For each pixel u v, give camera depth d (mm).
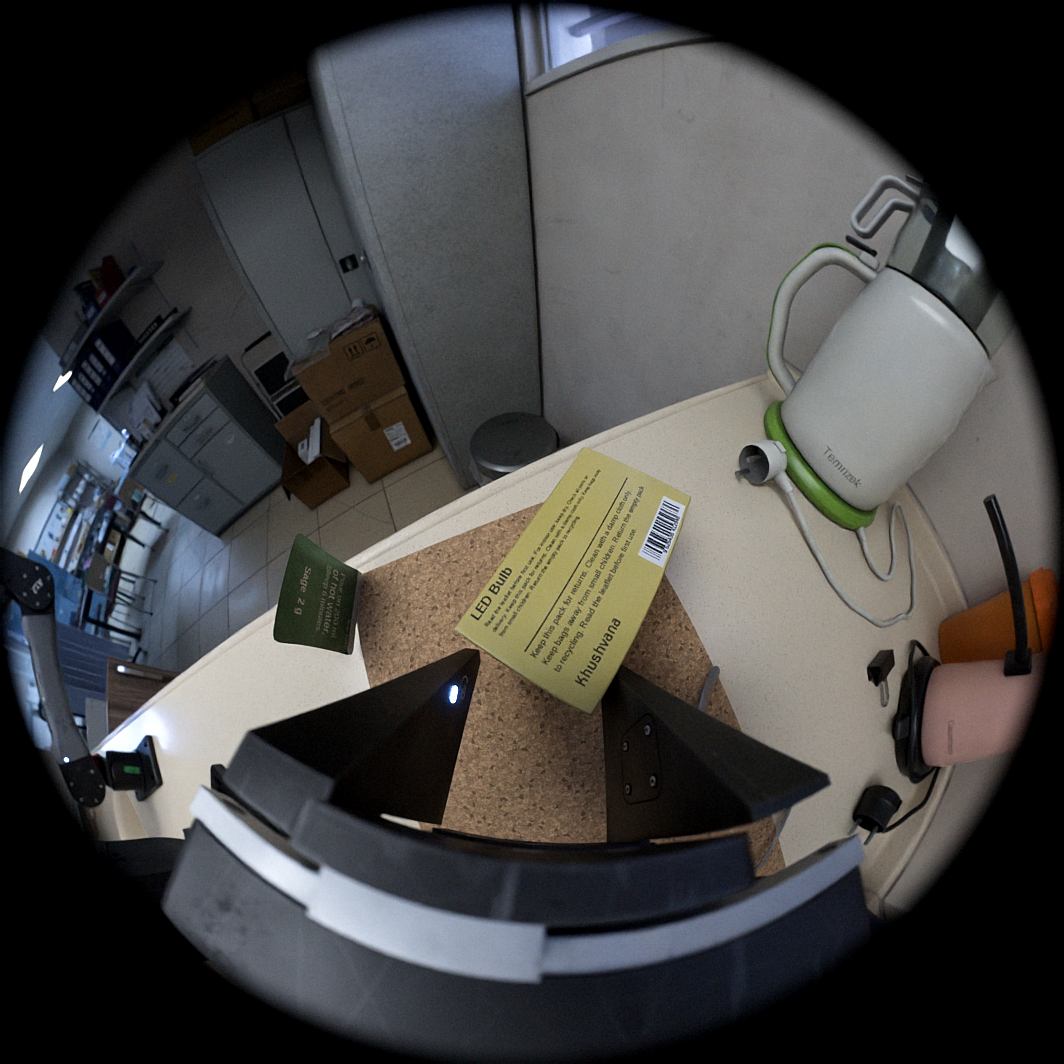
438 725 62
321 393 923
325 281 789
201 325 624
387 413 1118
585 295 541
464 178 298
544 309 716
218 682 143
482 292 603
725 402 253
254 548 1269
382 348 932
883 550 154
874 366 81
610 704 91
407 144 172
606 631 98
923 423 61
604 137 160
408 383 1562
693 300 330
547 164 283
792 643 139
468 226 419
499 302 652
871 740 81
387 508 1299
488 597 108
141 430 512
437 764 60
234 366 964
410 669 152
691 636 149
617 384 656
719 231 198
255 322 882
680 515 118
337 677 152
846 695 109
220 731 121
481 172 295
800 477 186
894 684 94
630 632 97
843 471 146
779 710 120
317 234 568
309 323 912
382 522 1264
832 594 148
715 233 205
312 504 1319
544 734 132
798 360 236
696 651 144
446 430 969
